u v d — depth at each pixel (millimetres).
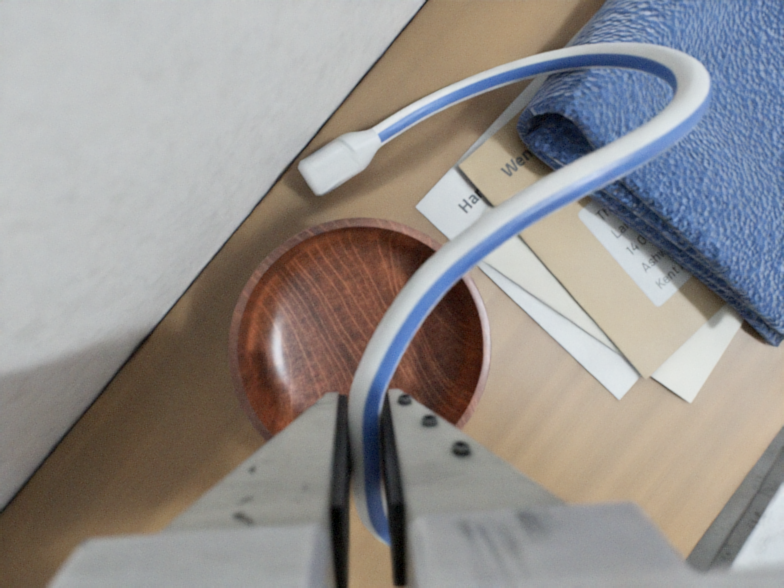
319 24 102
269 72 98
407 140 155
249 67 89
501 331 157
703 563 385
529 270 156
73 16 50
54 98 55
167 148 84
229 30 76
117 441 147
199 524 52
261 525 51
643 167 140
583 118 130
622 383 160
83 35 53
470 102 157
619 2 144
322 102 140
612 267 157
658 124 79
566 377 159
